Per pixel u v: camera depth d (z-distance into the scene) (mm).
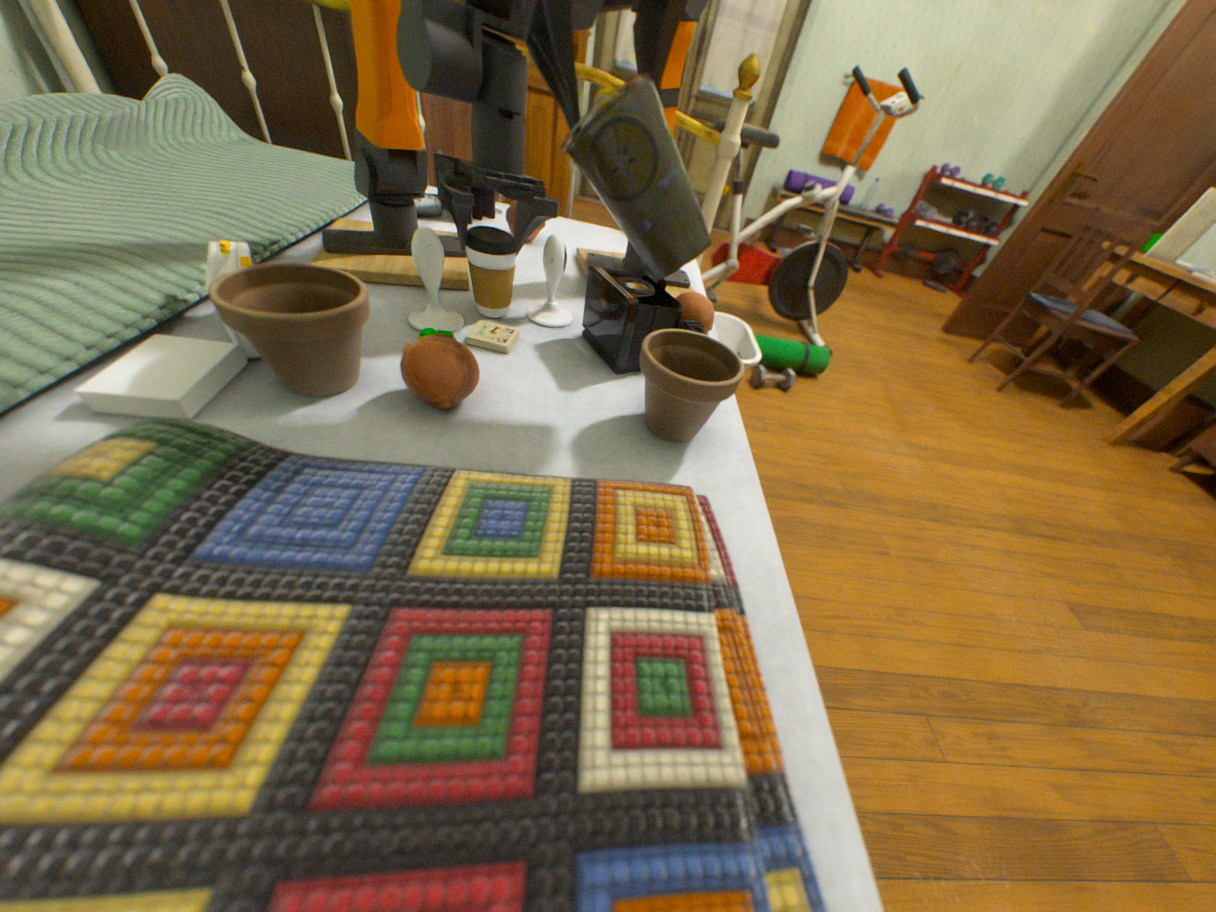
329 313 365
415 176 592
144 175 655
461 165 489
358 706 235
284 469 333
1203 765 1031
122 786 194
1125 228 1968
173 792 196
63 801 187
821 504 1426
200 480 295
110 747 203
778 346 1970
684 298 640
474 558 312
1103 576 1466
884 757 890
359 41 486
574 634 288
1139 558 1585
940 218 3711
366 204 826
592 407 515
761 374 1839
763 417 1738
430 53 369
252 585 268
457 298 633
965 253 3911
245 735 216
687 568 342
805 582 1176
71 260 465
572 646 282
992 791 887
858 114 3152
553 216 503
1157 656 1253
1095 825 882
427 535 317
